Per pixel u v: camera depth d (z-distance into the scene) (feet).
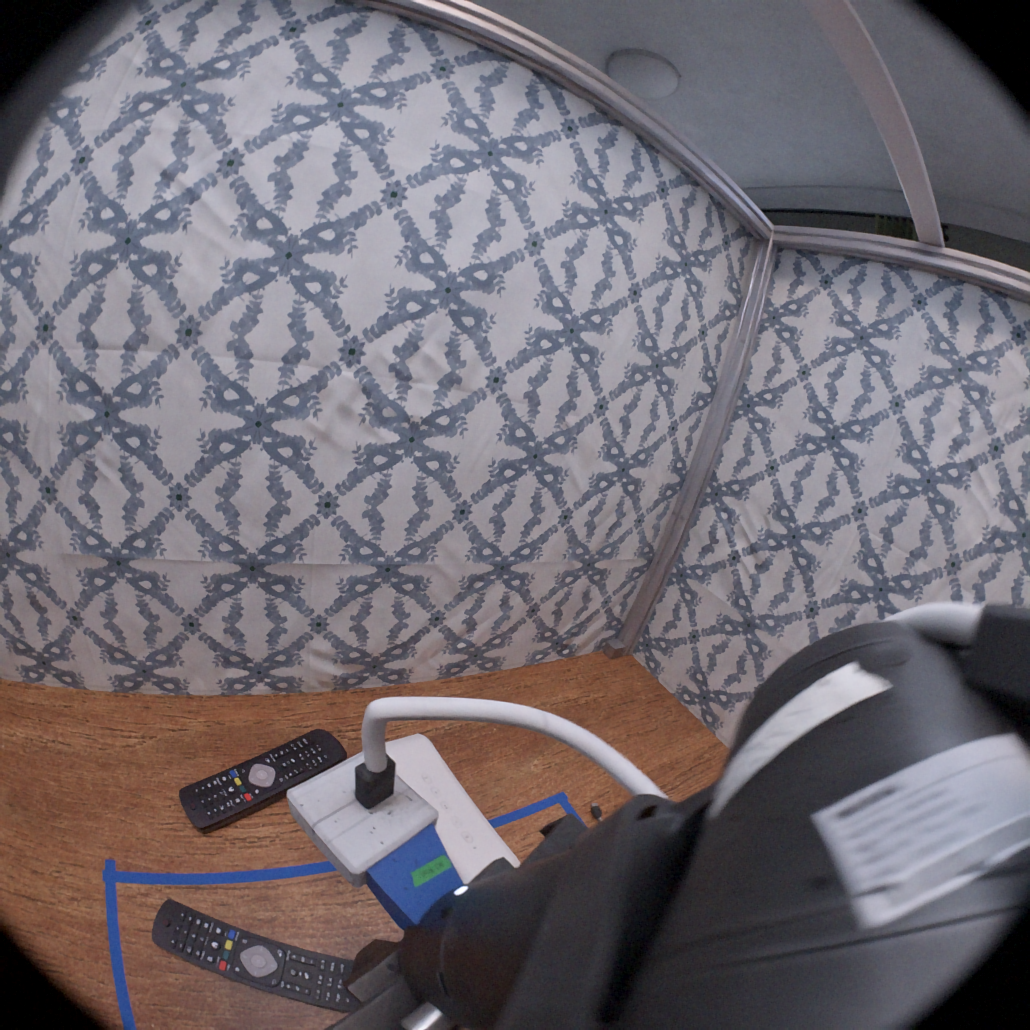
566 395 1.594
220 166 0.714
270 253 0.914
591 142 1.146
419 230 1.080
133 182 0.595
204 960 0.454
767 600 1.811
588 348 1.546
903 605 1.223
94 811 0.682
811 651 0.195
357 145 0.866
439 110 0.901
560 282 1.369
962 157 1.746
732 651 1.948
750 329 1.815
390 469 1.389
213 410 1.024
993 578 0.874
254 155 0.746
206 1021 0.301
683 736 1.918
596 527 1.995
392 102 0.831
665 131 1.156
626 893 0.172
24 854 0.365
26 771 0.601
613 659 2.459
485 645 1.988
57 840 0.500
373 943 0.407
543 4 2.638
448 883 0.327
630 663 2.456
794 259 1.613
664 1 2.093
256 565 1.285
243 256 0.880
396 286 1.133
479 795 1.388
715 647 2.040
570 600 2.142
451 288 1.213
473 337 1.322
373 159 0.909
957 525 1.035
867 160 3.183
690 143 1.200
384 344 1.199
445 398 1.373
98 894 0.454
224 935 0.554
